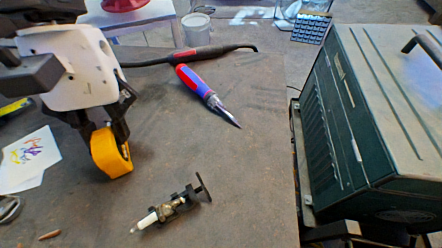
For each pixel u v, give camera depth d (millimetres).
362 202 397
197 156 323
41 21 225
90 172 314
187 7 2719
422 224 443
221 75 449
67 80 235
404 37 486
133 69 481
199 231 254
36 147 349
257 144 331
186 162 317
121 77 273
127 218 269
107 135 275
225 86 425
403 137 313
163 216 246
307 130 660
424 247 511
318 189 526
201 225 259
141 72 472
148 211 247
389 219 443
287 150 321
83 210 279
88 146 273
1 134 374
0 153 347
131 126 369
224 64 474
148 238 252
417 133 316
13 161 334
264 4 2650
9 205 287
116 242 252
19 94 178
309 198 570
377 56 445
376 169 322
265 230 251
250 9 2575
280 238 245
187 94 415
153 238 252
